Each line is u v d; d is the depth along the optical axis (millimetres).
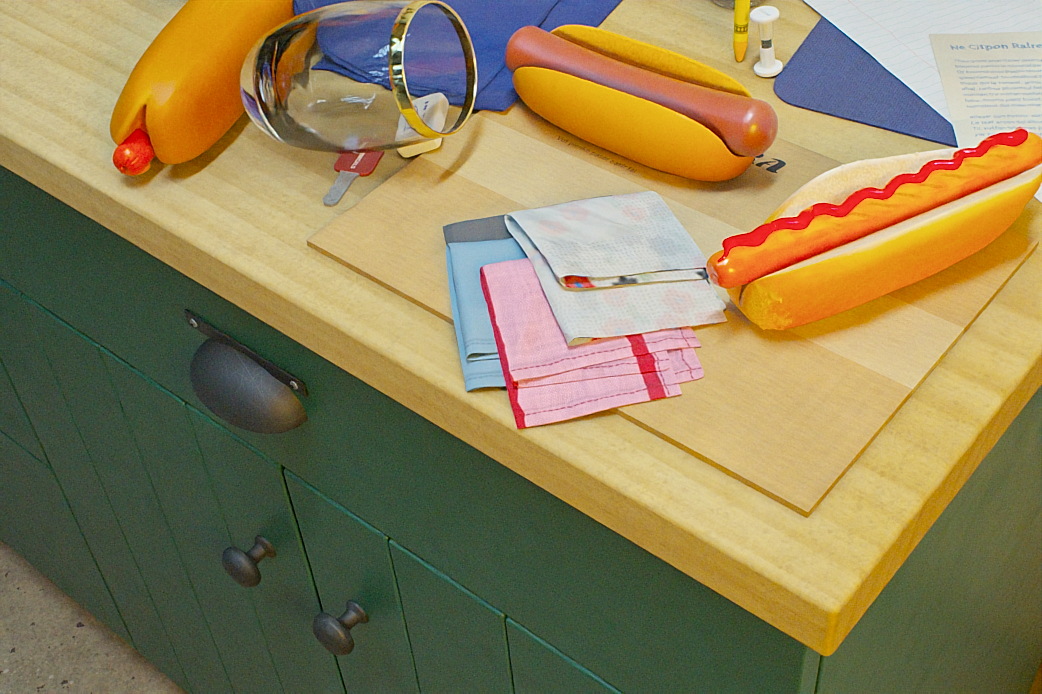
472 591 814
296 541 961
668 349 640
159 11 899
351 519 871
